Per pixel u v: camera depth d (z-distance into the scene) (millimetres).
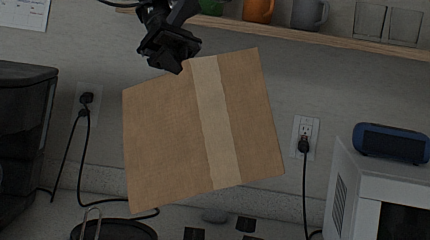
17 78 1226
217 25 1354
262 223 1516
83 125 1567
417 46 1583
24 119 1259
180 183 972
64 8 1574
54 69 1408
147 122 1023
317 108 1578
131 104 1055
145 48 1036
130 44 1575
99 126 1572
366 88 1580
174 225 1416
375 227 1142
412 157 1281
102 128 1572
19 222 1321
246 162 960
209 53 1577
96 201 1479
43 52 1572
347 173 1274
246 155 963
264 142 966
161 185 983
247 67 1001
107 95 1573
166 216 1463
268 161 957
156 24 1041
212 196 1553
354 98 1580
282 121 1577
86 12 1575
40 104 1339
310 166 1576
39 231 1289
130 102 1058
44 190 1516
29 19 1568
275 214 1554
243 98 987
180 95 1005
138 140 1022
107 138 1572
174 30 1040
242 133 973
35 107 1310
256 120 976
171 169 982
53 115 1571
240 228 1459
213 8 1425
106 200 1499
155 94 1034
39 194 1494
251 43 1578
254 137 969
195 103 995
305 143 1548
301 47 1580
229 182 956
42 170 1549
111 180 1551
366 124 1310
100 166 1552
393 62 1582
